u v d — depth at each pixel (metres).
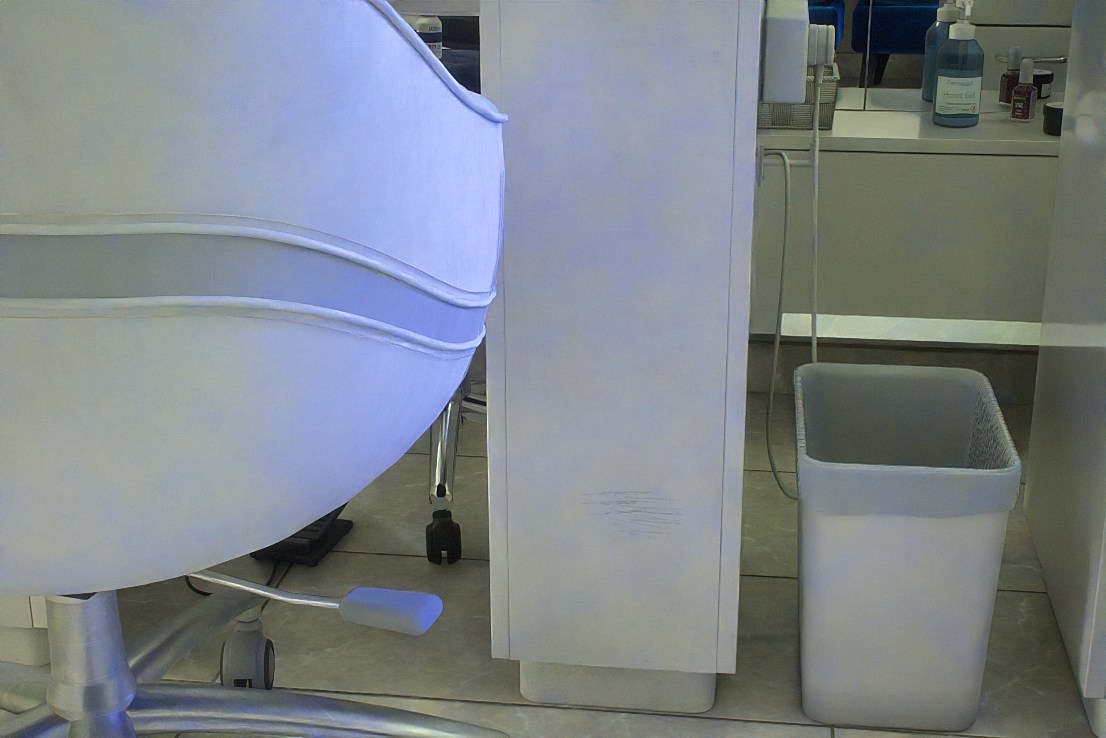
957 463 1.650
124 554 0.922
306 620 1.697
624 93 1.308
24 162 0.786
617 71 1.303
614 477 1.421
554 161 1.335
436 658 1.620
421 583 1.778
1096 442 1.421
